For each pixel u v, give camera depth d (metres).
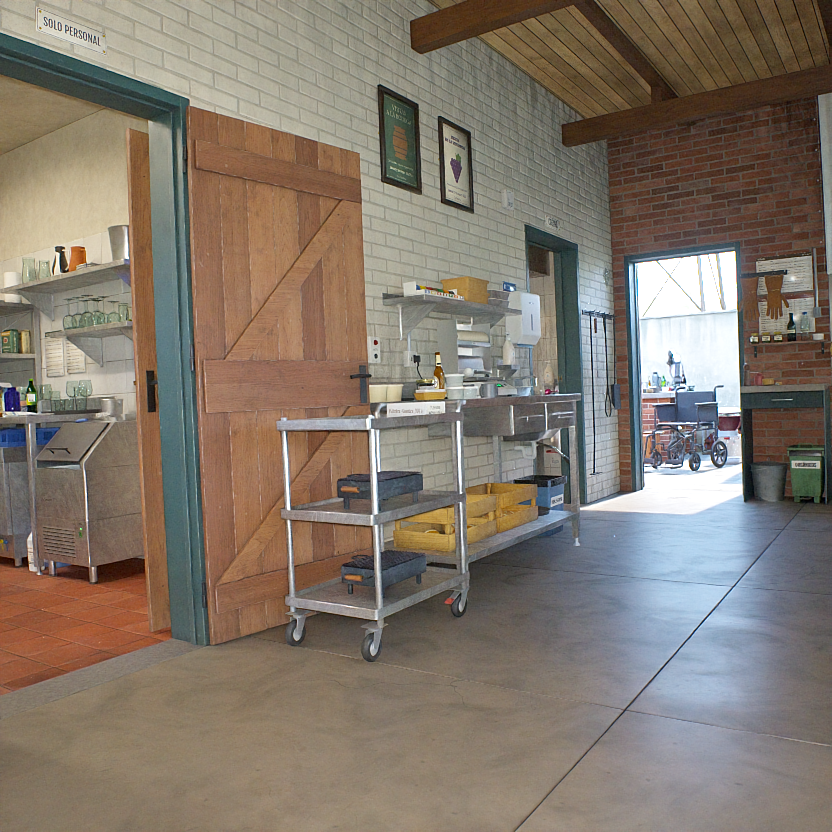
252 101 3.140
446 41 4.062
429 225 4.266
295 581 3.134
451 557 3.405
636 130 5.593
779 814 1.561
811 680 2.276
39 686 2.489
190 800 1.734
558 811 1.631
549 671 2.482
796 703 2.117
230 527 2.923
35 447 4.221
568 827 1.566
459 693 2.330
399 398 3.758
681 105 5.357
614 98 5.882
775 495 5.817
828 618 2.869
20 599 3.681
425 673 2.515
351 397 3.384
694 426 8.183
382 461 3.856
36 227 5.121
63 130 4.900
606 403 6.568
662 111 5.435
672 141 6.421
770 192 6.009
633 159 6.619
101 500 3.981
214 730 2.119
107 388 4.725
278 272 3.111
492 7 3.845
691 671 2.413
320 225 3.283
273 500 3.079
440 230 4.360
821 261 5.828
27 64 2.364
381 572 2.815
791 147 5.905
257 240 3.034
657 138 6.492
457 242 4.516
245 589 2.948
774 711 2.074
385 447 3.880
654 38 4.854
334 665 2.624
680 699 2.198
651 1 4.371
